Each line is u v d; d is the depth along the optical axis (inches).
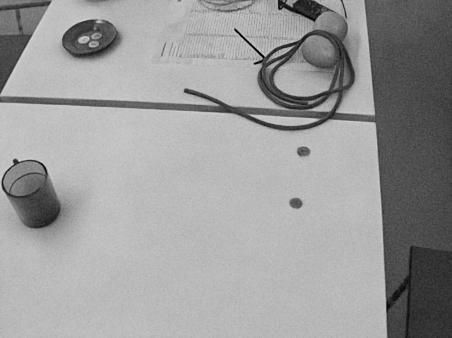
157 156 42.05
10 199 35.93
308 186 39.67
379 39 95.60
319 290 34.53
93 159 42.15
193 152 42.14
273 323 33.30
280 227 37.62
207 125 43.83
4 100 47.72
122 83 47.41
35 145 43.36
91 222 38.52
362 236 36.85
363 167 40.53
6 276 36.01
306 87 46.09
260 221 38.00
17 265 36.53
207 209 38.81
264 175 40.47
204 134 43.25
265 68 47.57
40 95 47.02
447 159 78.04
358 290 34.38
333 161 41.01
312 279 35.04
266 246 36.74
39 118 45.25
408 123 82.75
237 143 42.52
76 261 36.59
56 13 54.69
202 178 40.55
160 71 48.14
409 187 75.25
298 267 35.64
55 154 42.65
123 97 46.30
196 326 33.40
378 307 33.57
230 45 49.94
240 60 48.57
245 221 38.05
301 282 34.95
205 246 36.94
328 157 41.27
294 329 32.98
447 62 91.28
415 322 44.20
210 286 35.07
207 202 39.19
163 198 39.57
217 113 44.61
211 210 38.74
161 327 33.44
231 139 42.80
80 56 50.05
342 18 48.02
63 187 40.57
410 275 47.02
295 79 46.76
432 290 45.92
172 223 38.20
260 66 47.96
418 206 73.21
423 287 46.15
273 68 47.28
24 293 35.18
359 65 47.61
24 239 37.83
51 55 50.41
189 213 38.67
